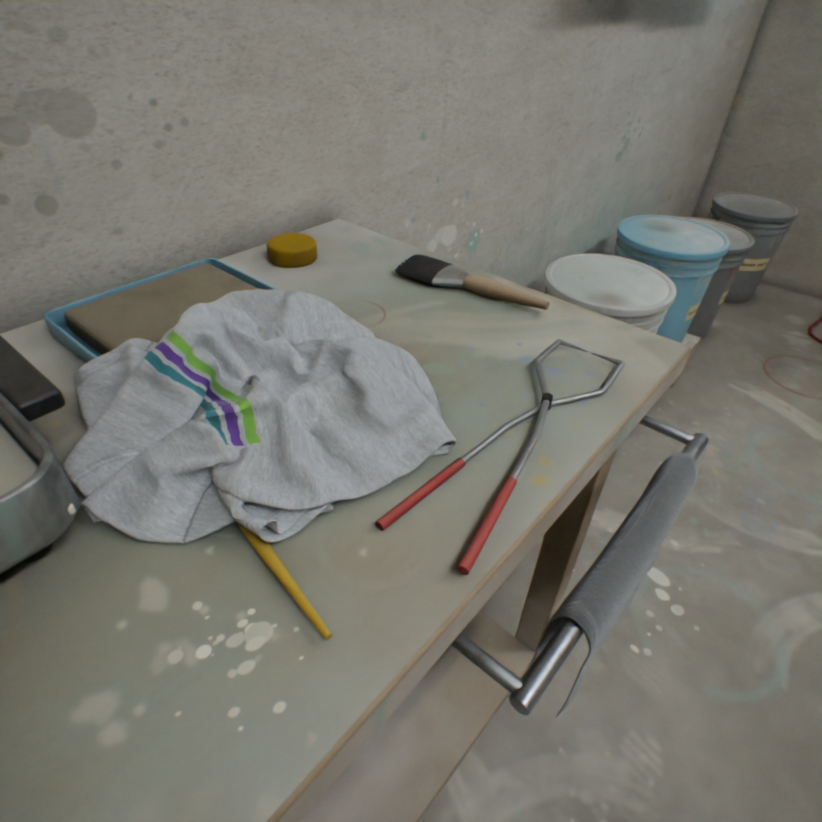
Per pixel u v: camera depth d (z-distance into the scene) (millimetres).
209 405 457
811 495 1454
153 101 592
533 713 1005
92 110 554
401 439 435
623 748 964
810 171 2186
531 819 879
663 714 1010
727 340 2068
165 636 318
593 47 1233
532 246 1427
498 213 1229
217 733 279
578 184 1476
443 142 983
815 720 1010
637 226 1628
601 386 525
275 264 710
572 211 1521
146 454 397
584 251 1712
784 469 1529
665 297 1271
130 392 444
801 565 1278
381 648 316
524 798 900
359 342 515
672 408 1730
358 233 808
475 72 968
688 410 1725
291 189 778
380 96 828
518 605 1176
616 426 479
